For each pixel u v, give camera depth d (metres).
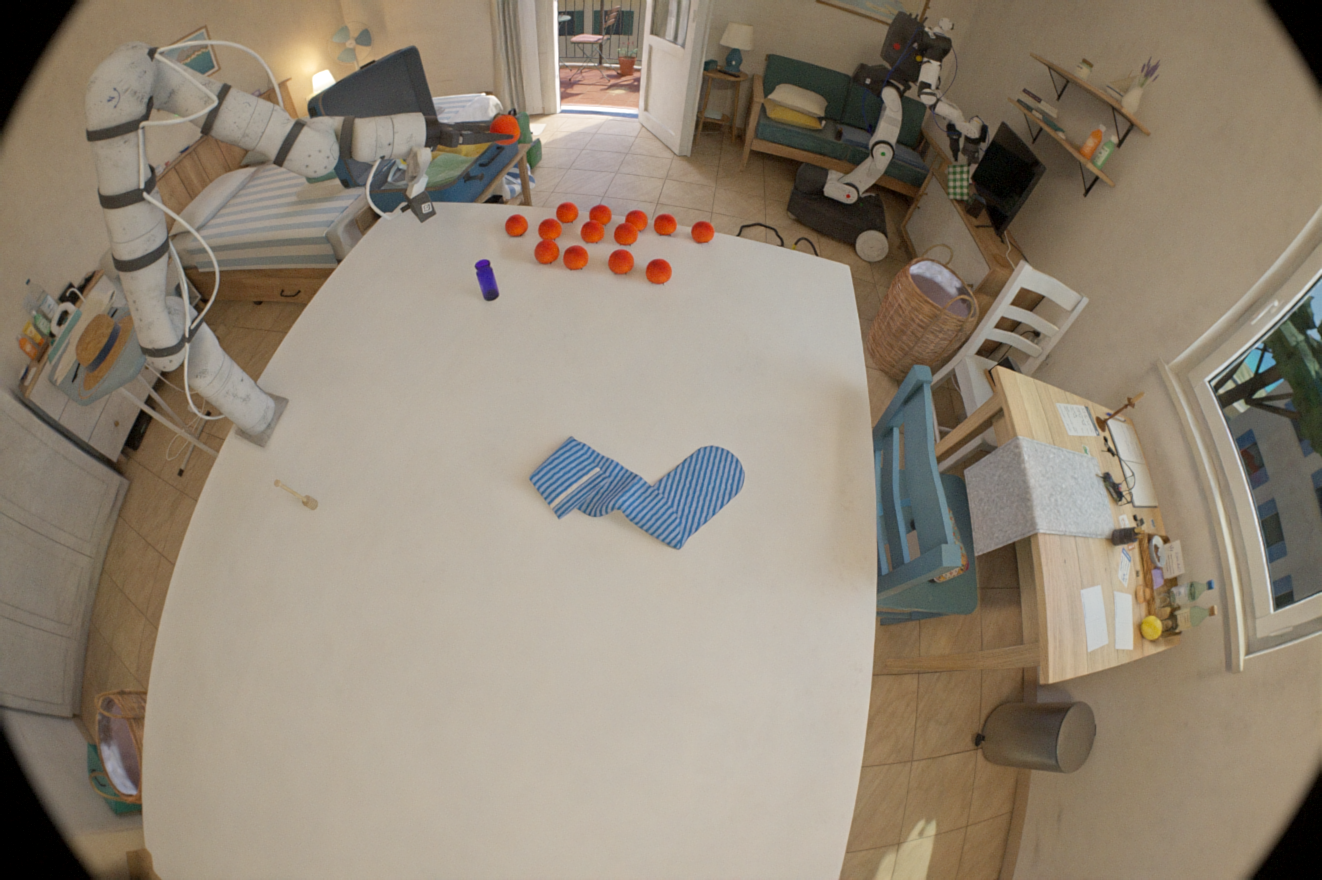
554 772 0.437
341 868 0.281
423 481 0.613
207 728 0.321
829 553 0.627
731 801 0.436
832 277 0.956
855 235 2.224
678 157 2.661
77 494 0.678
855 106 2.403
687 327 0.819
